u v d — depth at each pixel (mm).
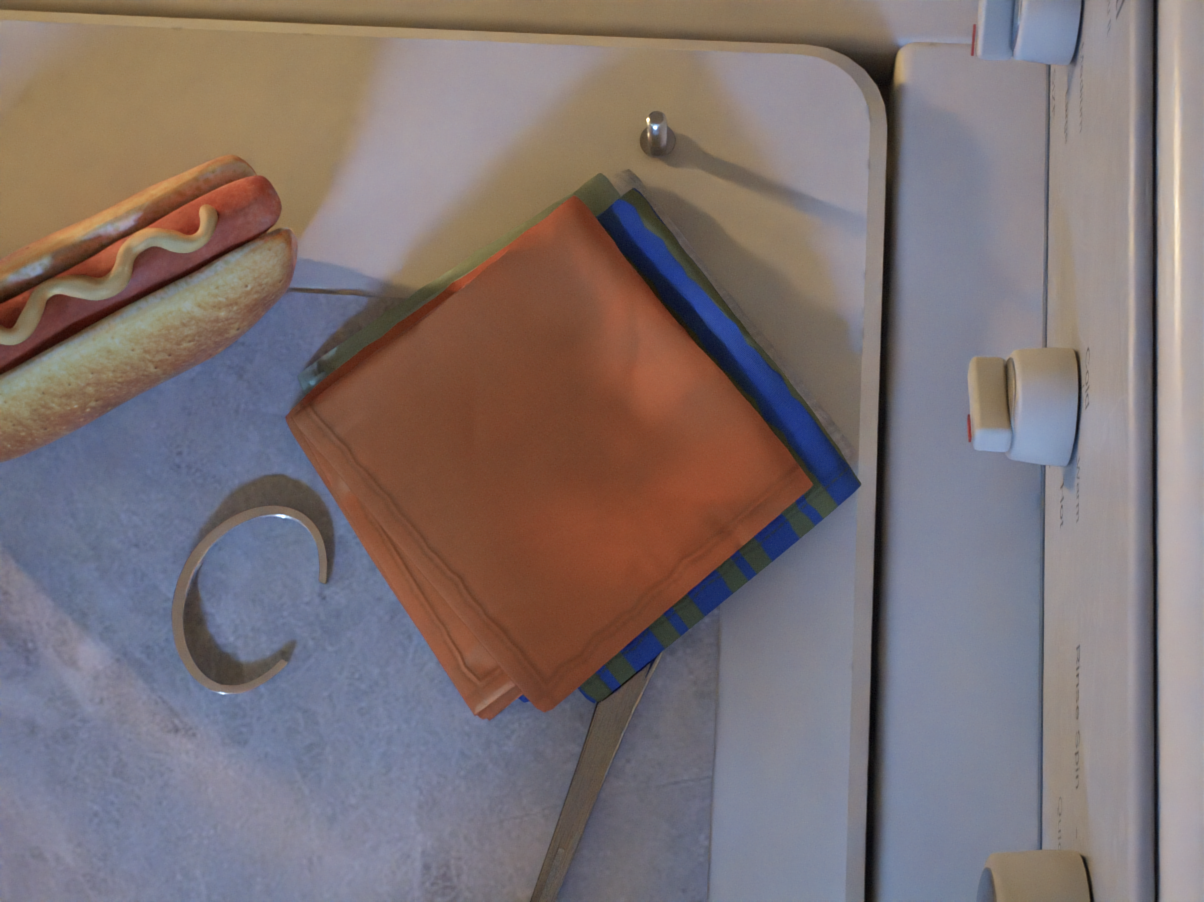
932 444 710
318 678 685
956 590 698
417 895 667
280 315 715
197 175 680
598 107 731
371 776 677
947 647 693
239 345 713
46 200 729
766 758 675
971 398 635
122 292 673
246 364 711
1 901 671
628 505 677
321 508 698
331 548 695
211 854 672
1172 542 533
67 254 677
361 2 756
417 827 672
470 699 677
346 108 734
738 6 751
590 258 688
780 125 727
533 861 668
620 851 668
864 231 717
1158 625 535
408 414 687
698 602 676
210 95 737
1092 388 602
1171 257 551
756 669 682
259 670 686
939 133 737
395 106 734
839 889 665
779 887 665
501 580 674
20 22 747
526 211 722
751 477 679
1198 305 543
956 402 713
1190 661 522
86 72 741
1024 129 736
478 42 739
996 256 725
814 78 731
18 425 673
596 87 733
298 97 736
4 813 678
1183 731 519
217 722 682
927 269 725
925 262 726
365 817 673
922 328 720
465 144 729
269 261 677
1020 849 677
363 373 687
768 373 687
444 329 687
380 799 675
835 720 678
